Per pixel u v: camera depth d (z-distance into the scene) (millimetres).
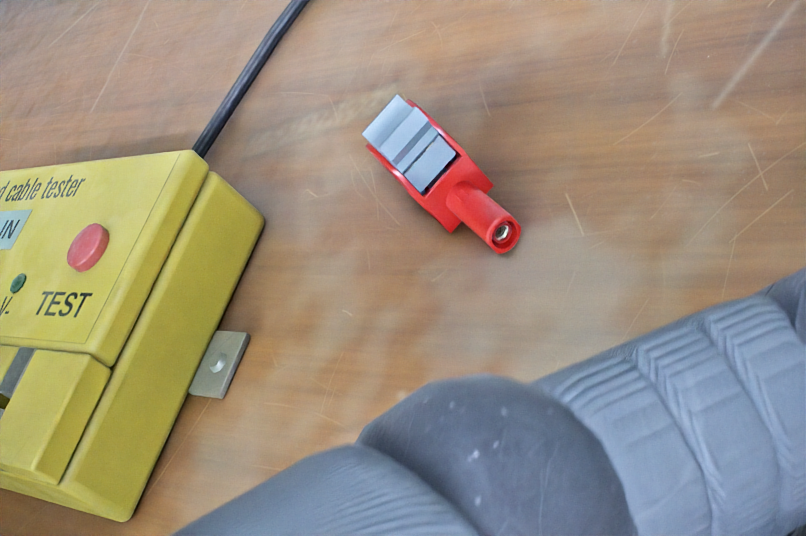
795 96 299
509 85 376
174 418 388
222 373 385
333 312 370
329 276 381
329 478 68
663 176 312
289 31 490
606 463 73
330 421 343
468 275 340
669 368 79
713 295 281
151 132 521
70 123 584
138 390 377
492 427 71
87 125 569
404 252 364
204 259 397
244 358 387
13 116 638
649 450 75
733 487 77
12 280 424
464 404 73
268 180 437
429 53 415
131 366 375
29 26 702
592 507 71
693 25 337
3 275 431
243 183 447
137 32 592
